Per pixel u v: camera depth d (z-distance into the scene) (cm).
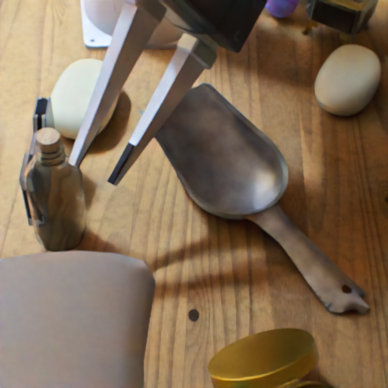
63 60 65.1
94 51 66.3
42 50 65.6
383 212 57.3
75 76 59.1
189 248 53.1
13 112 60.2
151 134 49.0
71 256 26.2
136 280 27.0
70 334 24.8
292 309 50.6
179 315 49.4
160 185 56.7
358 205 57.5
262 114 63.2
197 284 51.2
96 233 53.1
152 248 52.8
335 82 62.1
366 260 54.1
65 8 70.0
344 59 64.2
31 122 59.7
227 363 44.3
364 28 72.9
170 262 52.1
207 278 51.6
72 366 24.3
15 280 25.3
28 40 66.3
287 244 52.3
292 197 57.3
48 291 25.3
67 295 25.4
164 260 52.2
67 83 58.5
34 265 25.6
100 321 25.4
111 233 53.3
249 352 44.9
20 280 25.3
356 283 52.6
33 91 62.1
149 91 63.6
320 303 51.2
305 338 44.3
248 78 66.1
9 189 54.9
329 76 62.6
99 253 26.7
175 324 48.9
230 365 43.8
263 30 71.0
